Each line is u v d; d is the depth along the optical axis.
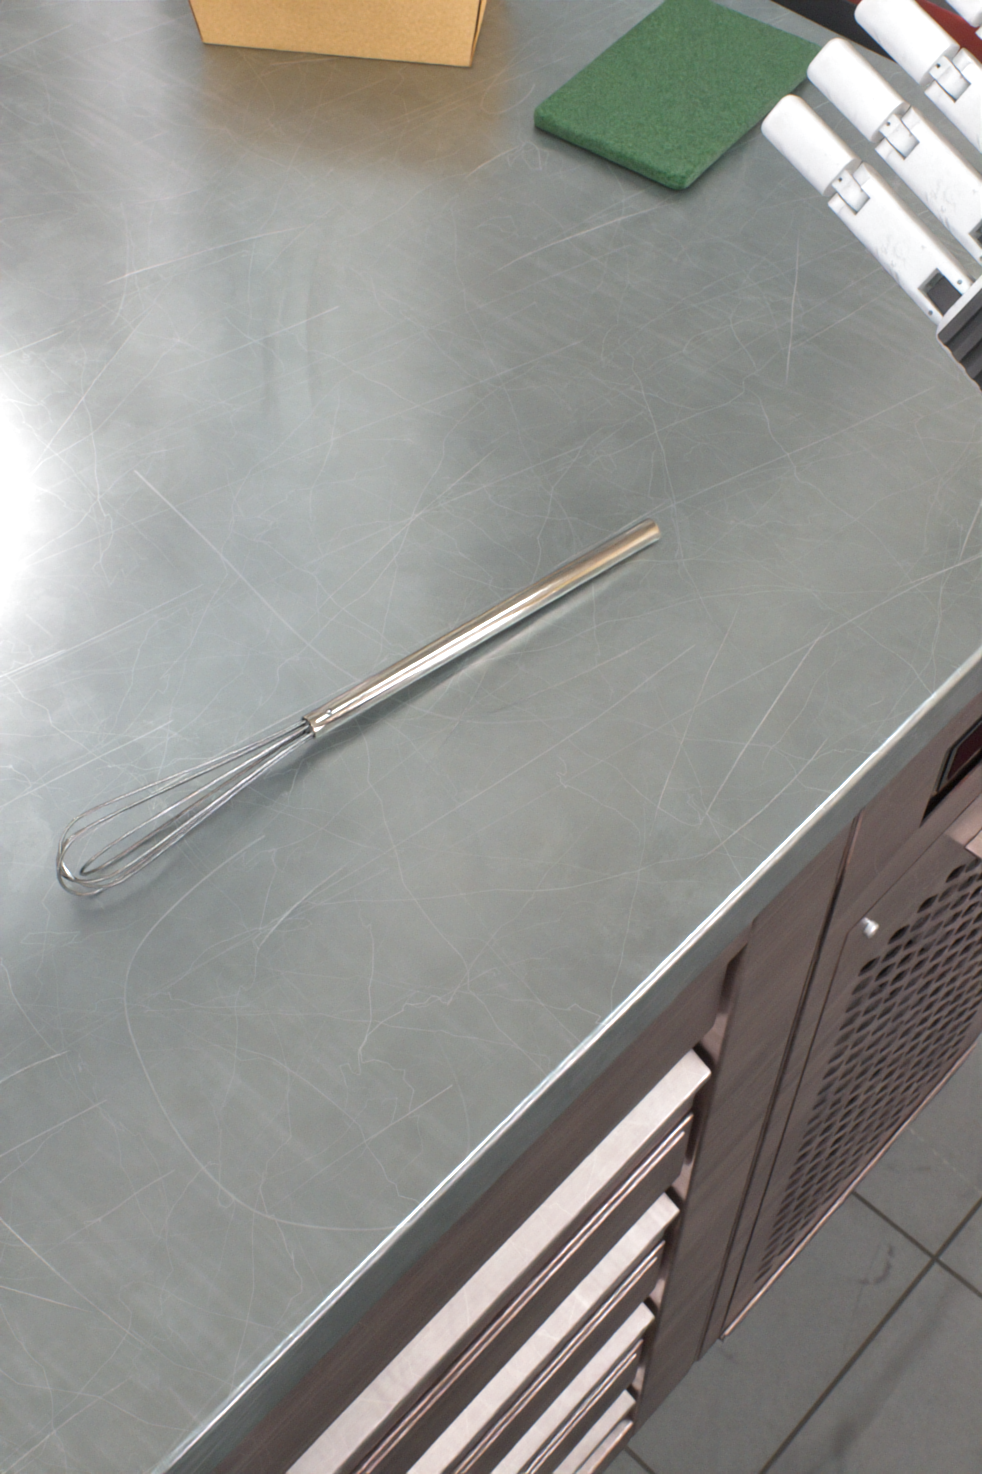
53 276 0.935
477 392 0.889
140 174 0.986
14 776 0.749
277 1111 0.662
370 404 0.883
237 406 0.881
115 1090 0.667
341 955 0.701
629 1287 1.053
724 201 0.978
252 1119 0.661
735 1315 1.407
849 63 0.534
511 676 0.784
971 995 1.404
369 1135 0.657
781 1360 1.521
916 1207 1.601
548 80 1.041
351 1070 0.672
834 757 0.760
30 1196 0.642
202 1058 0.675
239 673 0.783
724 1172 1.044
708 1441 1.481
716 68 1.033
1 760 0.754
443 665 0.787
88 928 0.707
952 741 0.862
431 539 0.831
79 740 0.761
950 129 1.018
